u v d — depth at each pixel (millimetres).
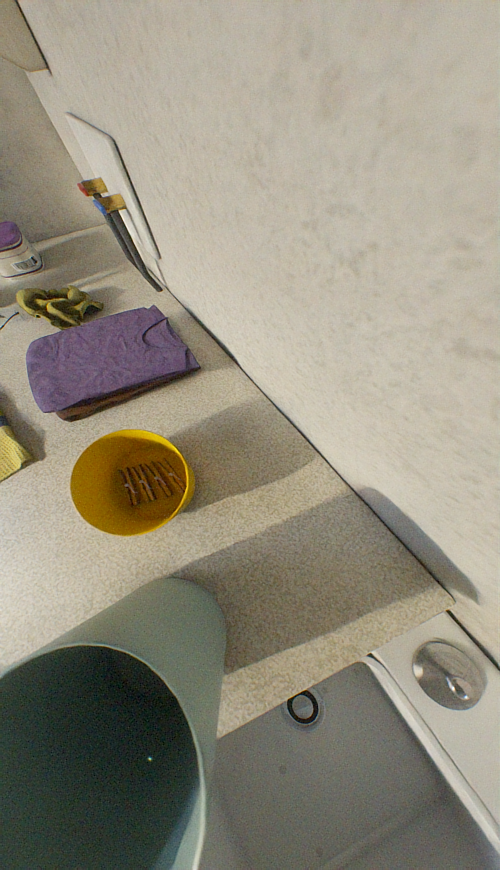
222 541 289
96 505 279
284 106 105
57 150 578
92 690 207
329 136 98
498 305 85
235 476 326
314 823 389
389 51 71
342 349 168
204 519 302
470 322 95
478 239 79
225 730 215
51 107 463
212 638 193
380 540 277
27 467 355
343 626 243
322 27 81
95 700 204
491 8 55
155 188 275
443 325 104
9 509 326
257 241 177
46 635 257
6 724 151
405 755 415
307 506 301
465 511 160
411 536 250
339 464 301
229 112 131
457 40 61
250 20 97
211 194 190
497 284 82
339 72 84
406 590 254
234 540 288
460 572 211
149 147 230
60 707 182
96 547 296
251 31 99
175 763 164
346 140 94
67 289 522
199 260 292
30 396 421
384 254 107
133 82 189
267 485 317
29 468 354
